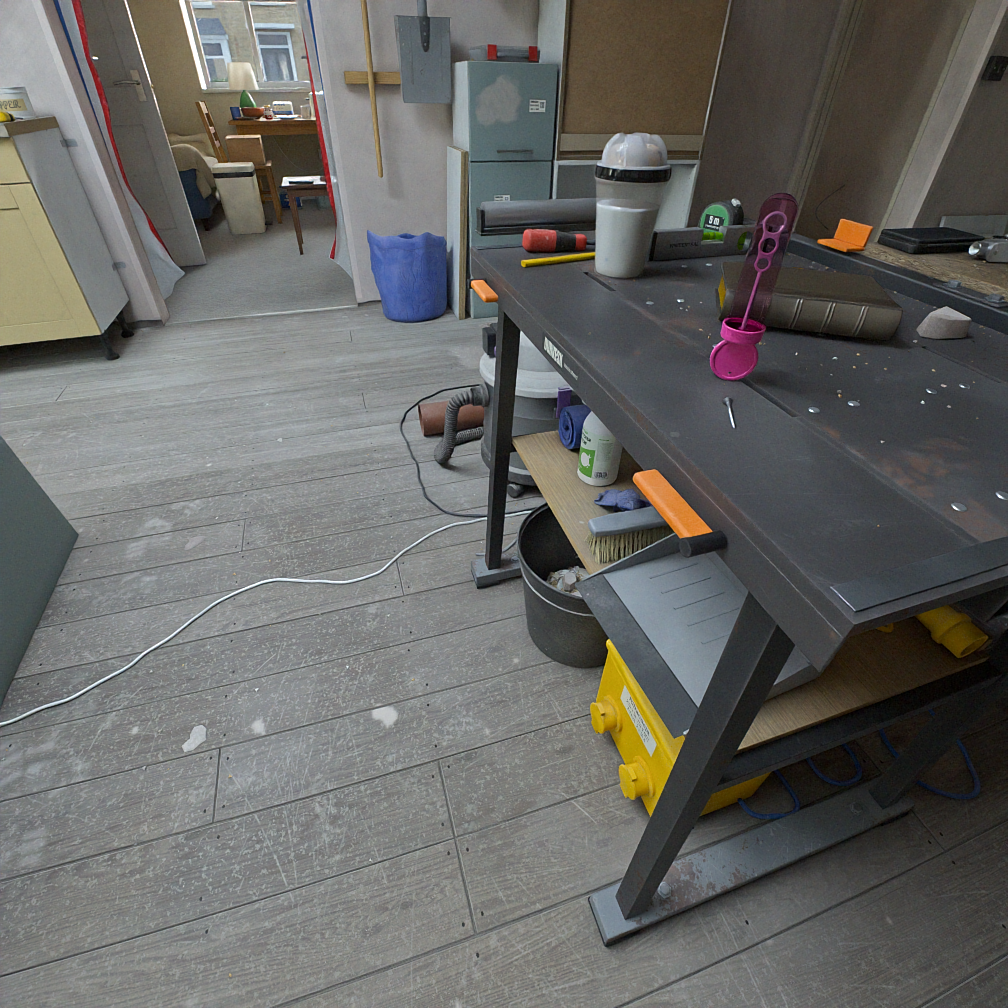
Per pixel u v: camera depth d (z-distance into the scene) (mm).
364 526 1469
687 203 2705
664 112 2398
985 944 750
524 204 894
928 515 329
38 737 979
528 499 1575
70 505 1519
